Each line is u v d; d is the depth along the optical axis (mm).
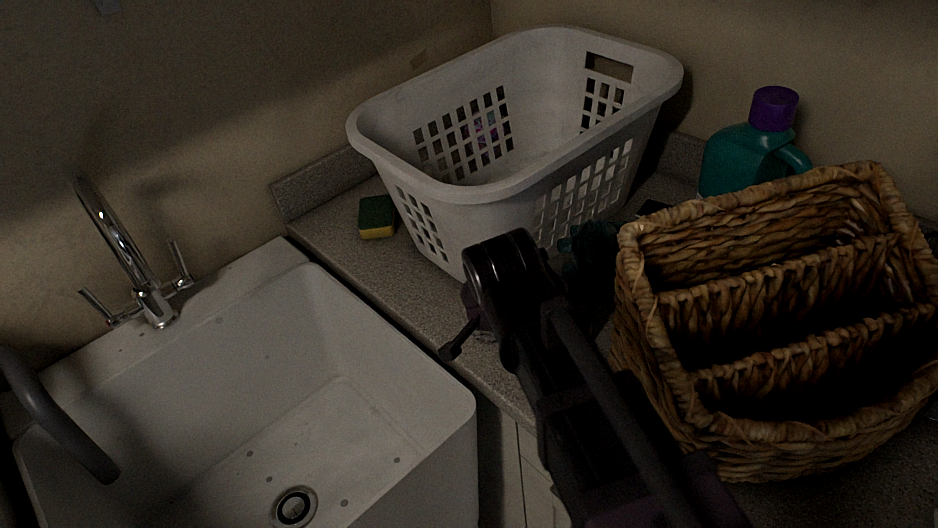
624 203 1154
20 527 834
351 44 1163
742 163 876
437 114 1114
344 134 1241
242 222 1172
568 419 433
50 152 903
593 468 404
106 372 1005
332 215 1227
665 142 1169
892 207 729
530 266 578
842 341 691
